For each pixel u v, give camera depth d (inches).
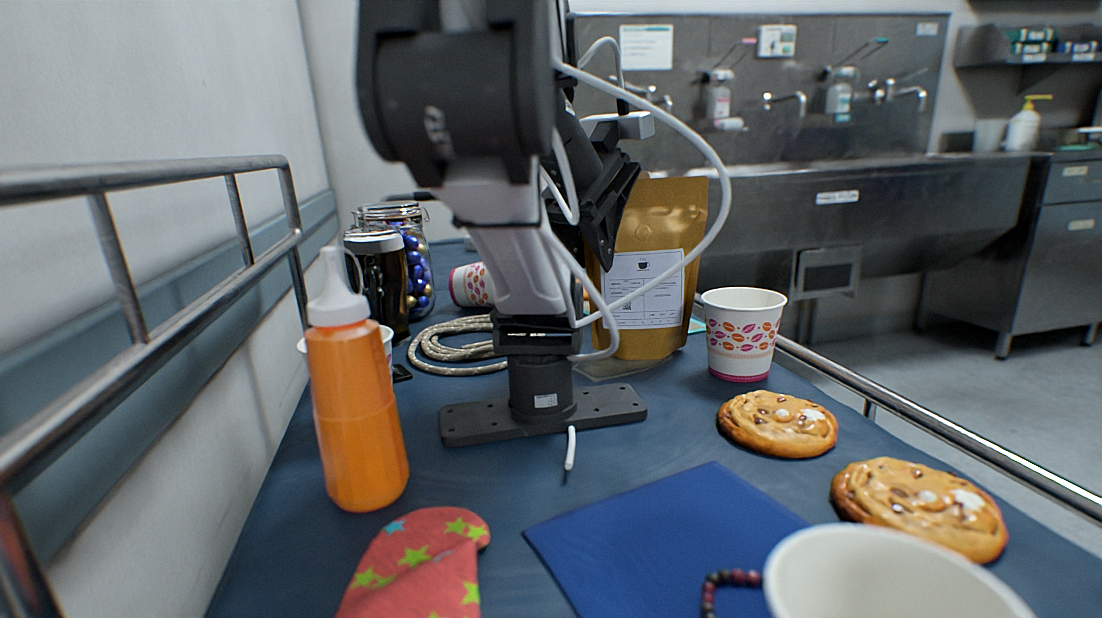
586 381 25.10
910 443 75.65
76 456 18.06
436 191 12.90
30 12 19.90
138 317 16.34
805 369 100.55
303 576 14.41
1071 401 84.61
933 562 9.30
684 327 27.76
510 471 18.50
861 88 95.26
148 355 16.24
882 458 16.91
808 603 10.05
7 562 10.54
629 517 15.75
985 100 105.26
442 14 12.22
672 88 87.81
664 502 16.31
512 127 10.68
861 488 15.59
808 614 10.11
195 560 27.11
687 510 15.94
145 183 17.48
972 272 103.08
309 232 60.02
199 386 27.95
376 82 10.75
